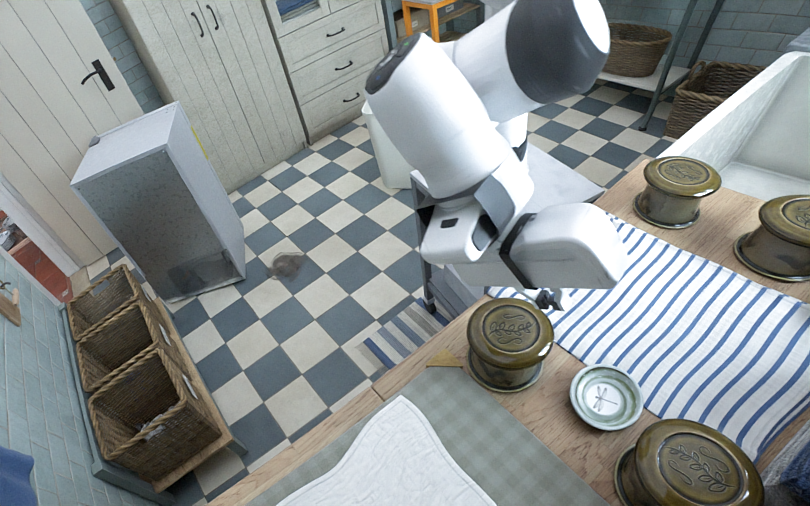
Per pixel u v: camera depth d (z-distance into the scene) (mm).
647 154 1964
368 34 2526
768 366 472
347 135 2817
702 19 1883
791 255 513
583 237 320
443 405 577
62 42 1845
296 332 1888
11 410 1015
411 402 592
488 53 322
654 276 599
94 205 1685
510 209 348
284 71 2453
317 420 1598
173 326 1922
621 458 463
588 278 350
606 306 595
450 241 358
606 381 520
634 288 598
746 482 350
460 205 364
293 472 577
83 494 1082
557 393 543
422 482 520
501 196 342
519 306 549
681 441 389
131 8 1769
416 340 1687
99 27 2050
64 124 2099
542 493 468
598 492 453
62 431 1198
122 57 2210
